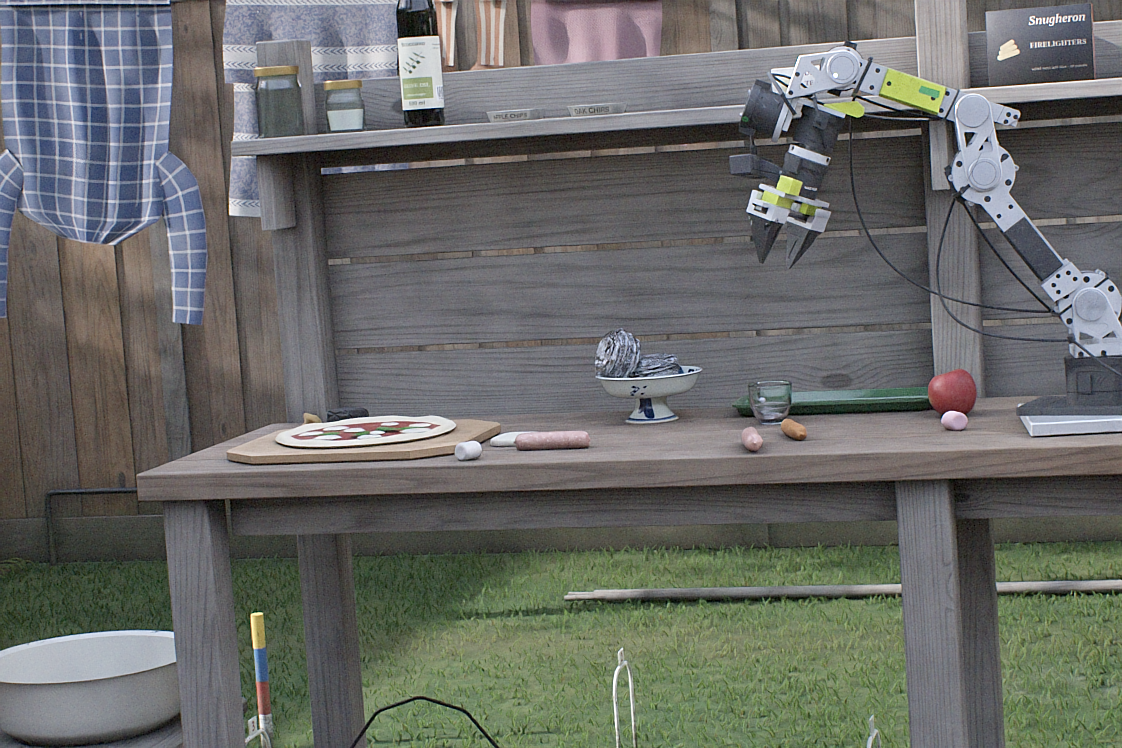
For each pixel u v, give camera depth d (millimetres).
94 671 4098
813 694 5554
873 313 3786
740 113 3314
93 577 7721
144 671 3807
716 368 3862
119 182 6474
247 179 6390
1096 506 3236
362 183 3980
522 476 3341
